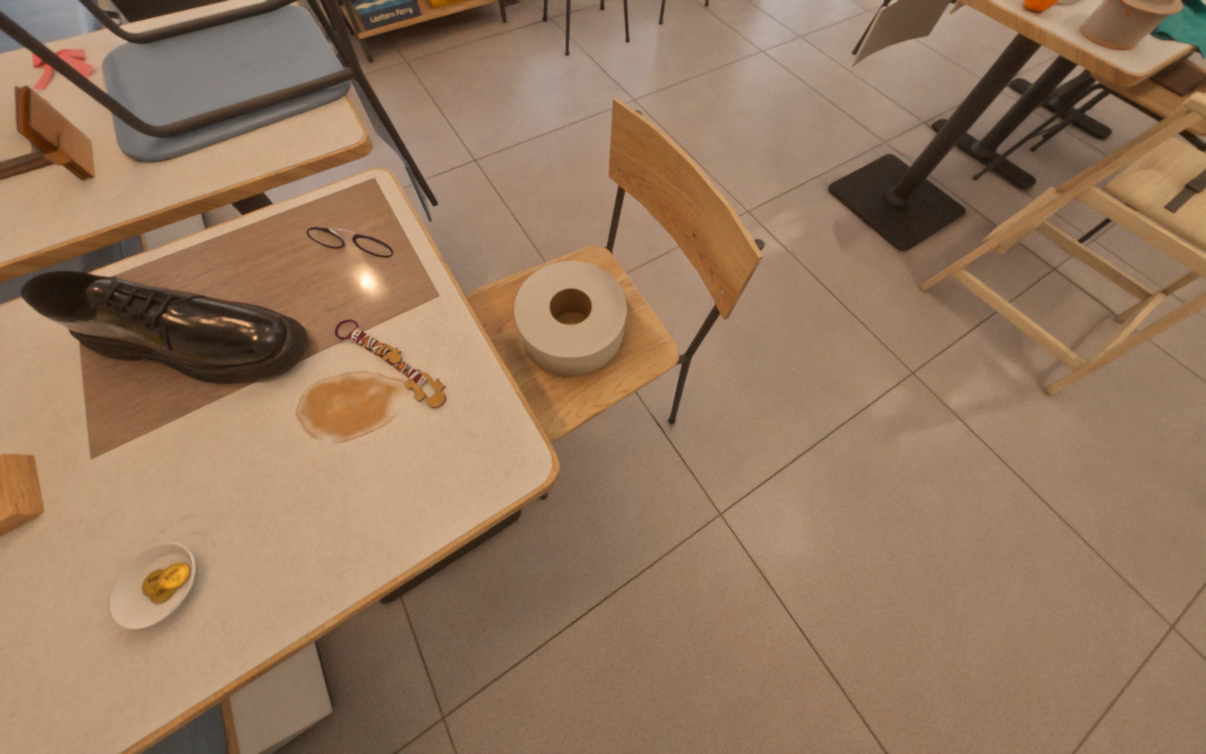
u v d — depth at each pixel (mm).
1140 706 1012
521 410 537
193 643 420
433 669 1013
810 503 1205
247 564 452
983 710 1002
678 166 715
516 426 527
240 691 723
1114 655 1057
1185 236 1026
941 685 1022
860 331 1468
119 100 774
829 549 1152
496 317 934
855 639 1060
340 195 695
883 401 1352
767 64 2185
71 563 449
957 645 1059
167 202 681
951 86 2135
